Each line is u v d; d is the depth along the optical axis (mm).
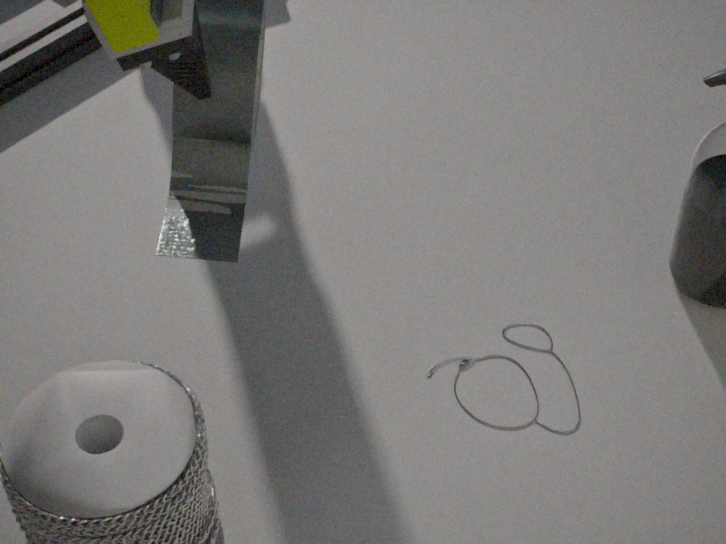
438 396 862
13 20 1135
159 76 1082
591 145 1018
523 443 837
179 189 720
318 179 999
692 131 1027
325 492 815
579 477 819
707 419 847
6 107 1060
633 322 901
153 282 933
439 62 1088
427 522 800
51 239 962
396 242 954
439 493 814
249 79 693
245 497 814
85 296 925
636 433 840
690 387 864
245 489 818
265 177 1001
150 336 900
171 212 710
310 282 930
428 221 968
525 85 1067
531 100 1054
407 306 914
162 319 910
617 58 1087
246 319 909
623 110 1044
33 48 1060
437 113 1046
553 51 1094
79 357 889
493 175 998
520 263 939
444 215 971
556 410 853
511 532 795
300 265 941
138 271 940
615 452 831
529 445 836
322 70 1083
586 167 1002
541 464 826
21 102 1063
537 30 1113
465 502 809
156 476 713
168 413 741
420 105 1053
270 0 1147
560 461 827
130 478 713
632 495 810
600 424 846
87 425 742
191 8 636
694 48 1094
